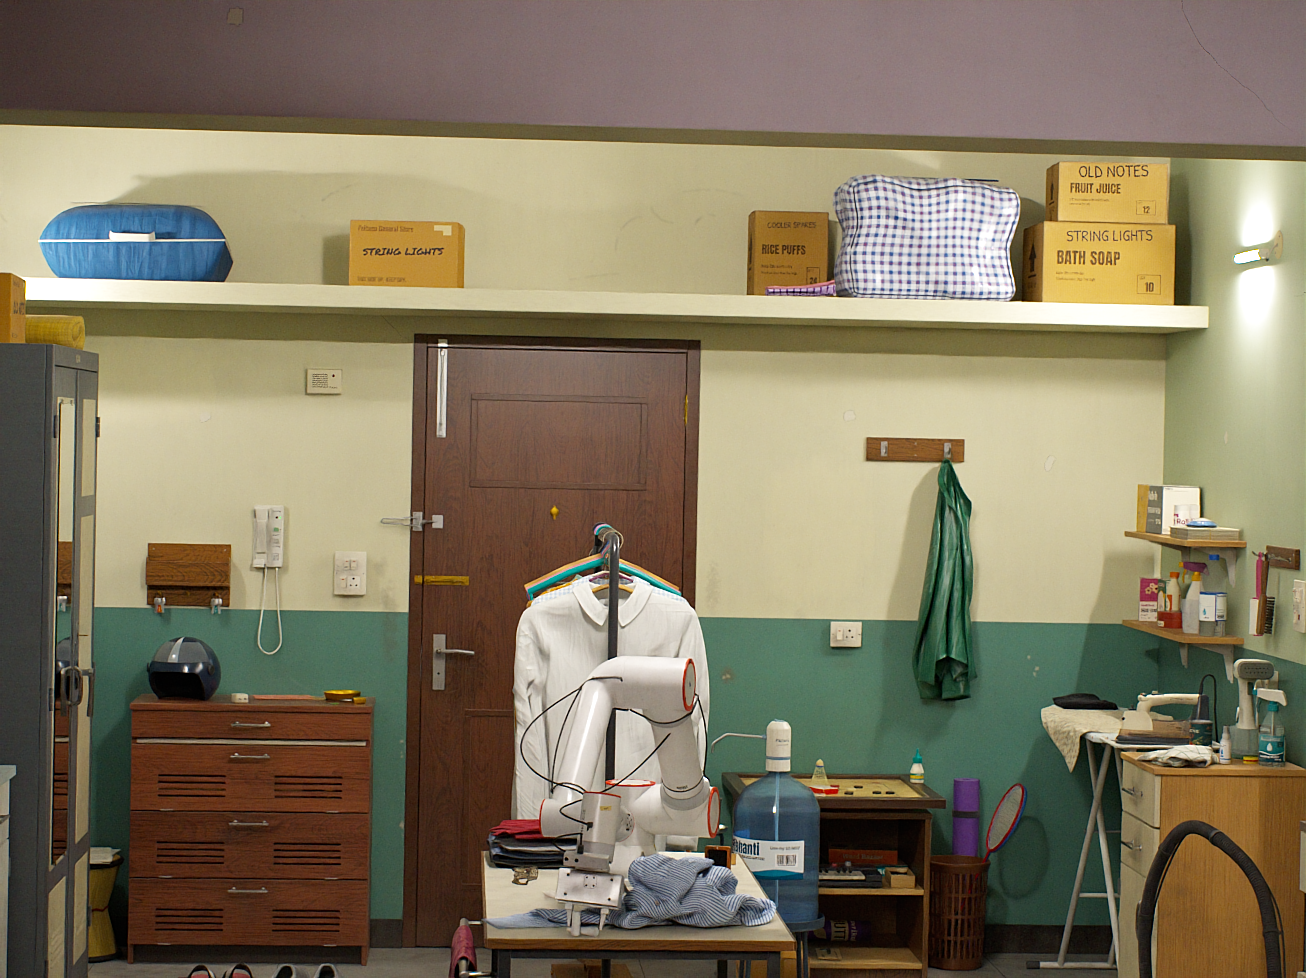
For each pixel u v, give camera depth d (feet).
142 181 31.131
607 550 24.643
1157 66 19.093
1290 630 26.933
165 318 31.174
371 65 18.727
